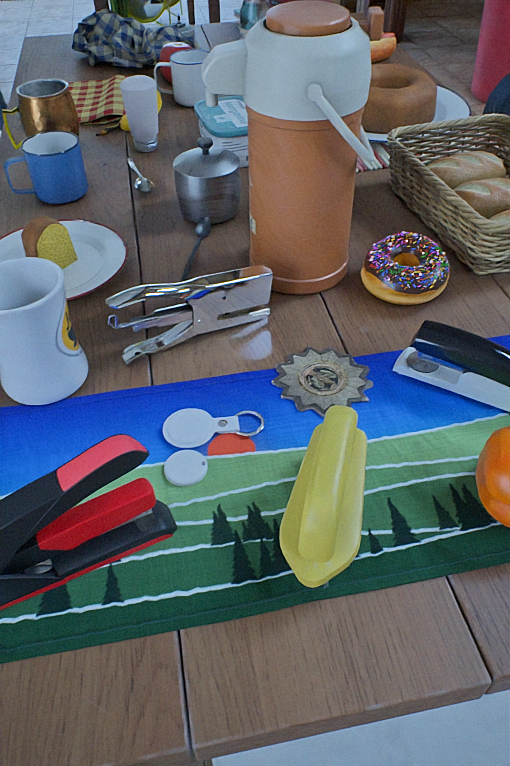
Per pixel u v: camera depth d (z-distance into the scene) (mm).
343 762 703
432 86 1055
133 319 645
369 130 1050
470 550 500
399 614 465
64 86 989
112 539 493
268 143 628
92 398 628
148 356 677
